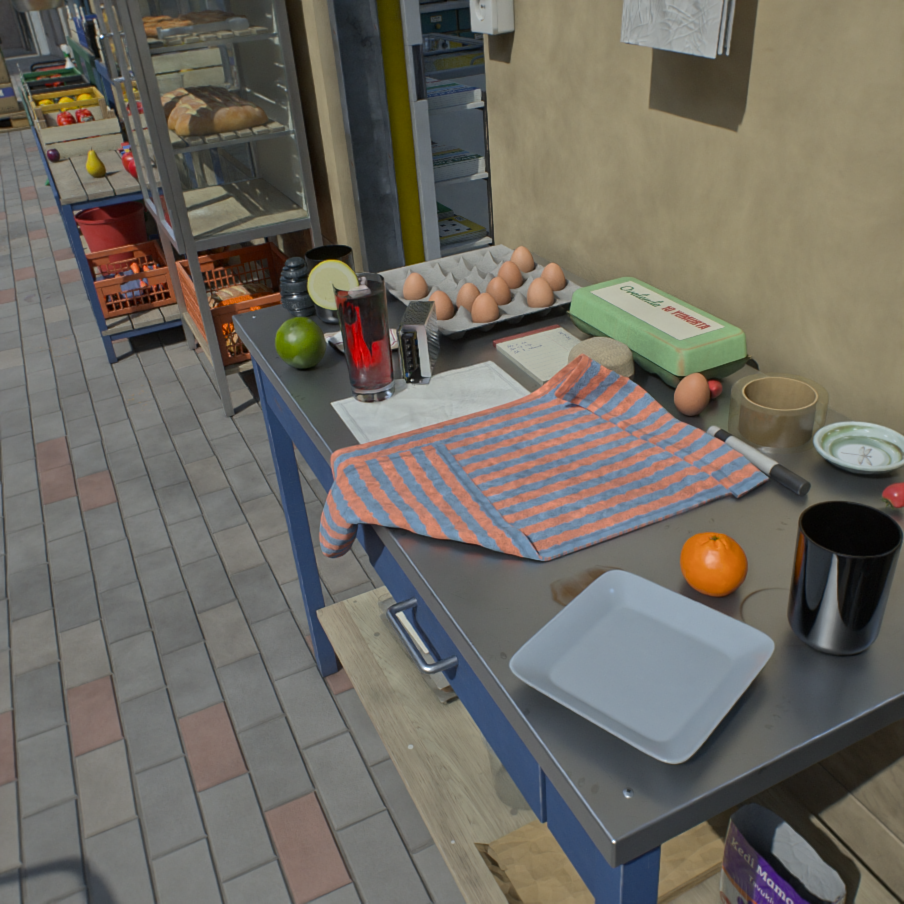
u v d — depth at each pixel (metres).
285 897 1.426
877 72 0.886
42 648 1.984
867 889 1.177
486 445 1.025
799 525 0.683
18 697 1.859
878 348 0.982
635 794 0.616
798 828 1.261
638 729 0.655
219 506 2.422
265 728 1.733
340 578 2.113
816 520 0.711
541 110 1.479
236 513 2.386
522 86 1.513
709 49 0.981
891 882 1.219
